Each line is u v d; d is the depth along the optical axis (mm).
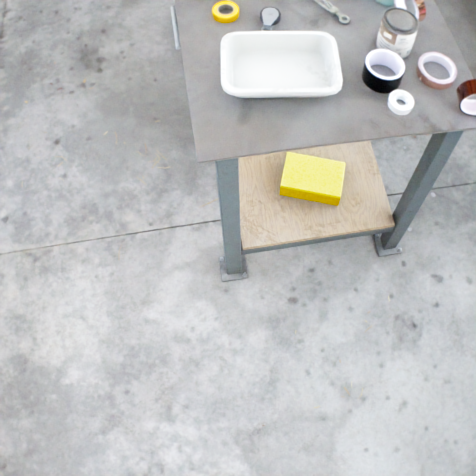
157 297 1945
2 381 1838
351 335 1874
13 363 1863
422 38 1302
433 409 1763
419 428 1741
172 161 2148
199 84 1255
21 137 2218
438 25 1321
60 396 1818
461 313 1886
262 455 1731
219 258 1985
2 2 2555
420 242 1994
